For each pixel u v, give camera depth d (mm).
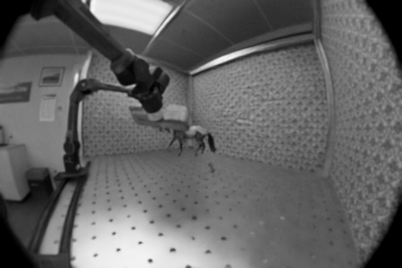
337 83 269
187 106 1240
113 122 759
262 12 694
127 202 289
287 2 456
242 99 809
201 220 253
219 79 957
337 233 84
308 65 433
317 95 425
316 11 172
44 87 762
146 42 1306
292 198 293
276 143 636
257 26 923
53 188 880
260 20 817
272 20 760
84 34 87
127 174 493
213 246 169
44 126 847
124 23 837
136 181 438
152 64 917
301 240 126
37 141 749
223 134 950
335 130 339
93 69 589
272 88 635
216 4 712
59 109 1018
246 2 624
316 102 435
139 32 1064
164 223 232
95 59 581
